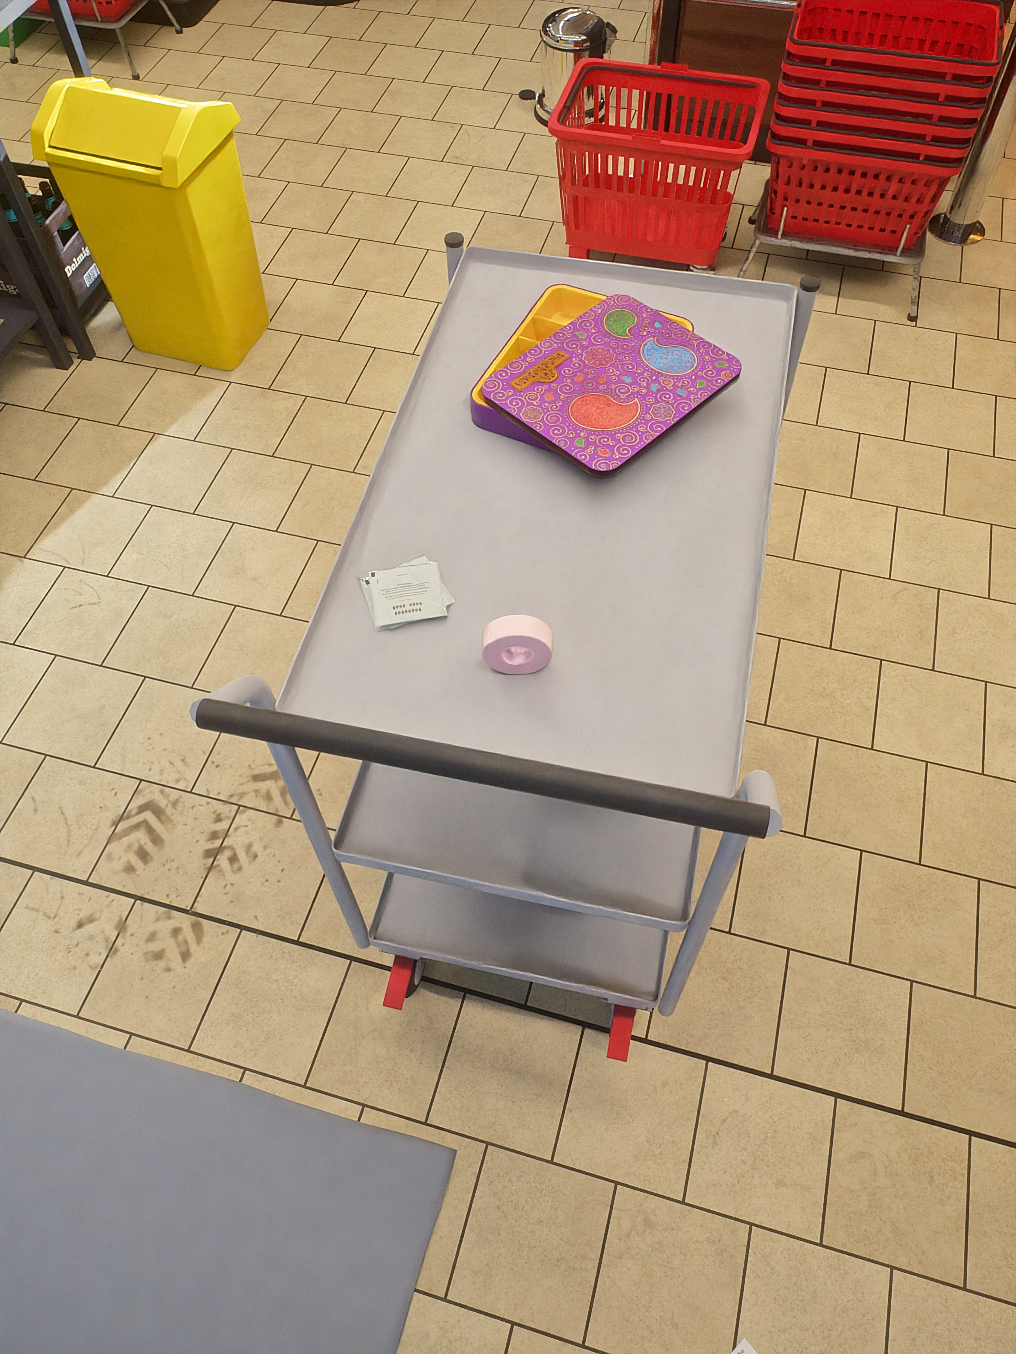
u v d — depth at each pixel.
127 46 3.545
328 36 3.560
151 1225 1.530
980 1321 1.450
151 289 2.437
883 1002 1.698
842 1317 1.455
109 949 1.771
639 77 2.614
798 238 2.602
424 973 1.738
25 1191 1.558
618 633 1.041
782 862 1.838
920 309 2.687
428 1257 1.505
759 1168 1.563
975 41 2.368
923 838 1.859
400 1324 1.452
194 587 2.211
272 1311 1.467
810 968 1.731
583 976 1.510
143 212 2.239
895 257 2.557
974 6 2.320
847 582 2.188
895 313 2.680
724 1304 1.466
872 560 2.220
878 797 1.906
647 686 1.005
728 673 1.012
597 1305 1.468
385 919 1.563
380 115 3.266
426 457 1.185
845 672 2.061
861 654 2.085
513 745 0.971
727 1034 1.674
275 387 2.562
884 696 2.028
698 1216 1.529
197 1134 1.596
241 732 0.841
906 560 2.219
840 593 2.172
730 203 2.512
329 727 0.831
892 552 2.232
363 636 1.045
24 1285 1.490
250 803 1.922
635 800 0.793
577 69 2.593
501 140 3.173
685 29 2.827
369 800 1.309
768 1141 1.584
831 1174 1.557
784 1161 1.568
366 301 2.745
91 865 1.858
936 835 1.862
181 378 2.587
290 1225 1.527
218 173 2.271
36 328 2.679
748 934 1.766
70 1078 1.645
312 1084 1.642
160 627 2.153
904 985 1.713
